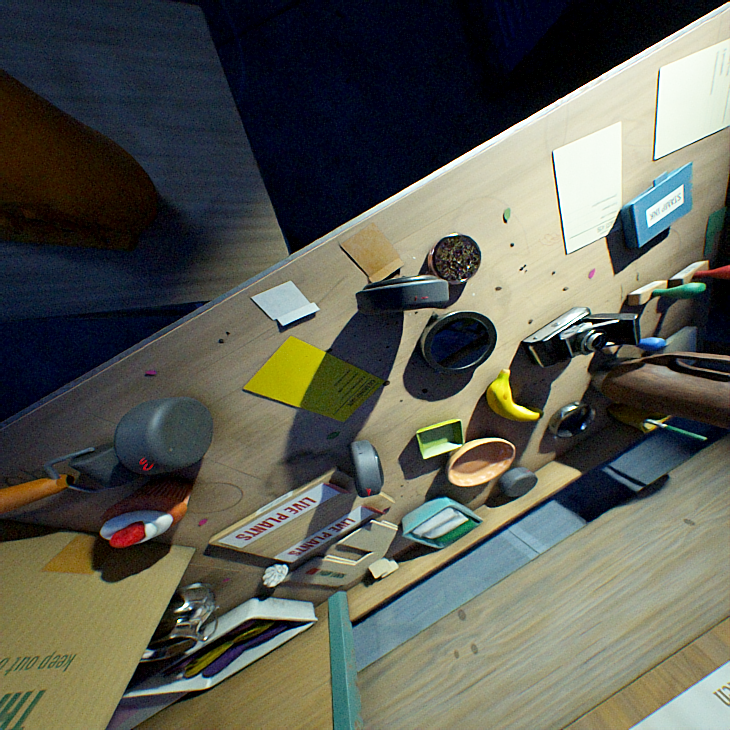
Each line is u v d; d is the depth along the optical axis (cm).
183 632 32.8
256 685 47.2
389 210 23.1
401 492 44.5
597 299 37.2
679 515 42.1
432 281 18.7
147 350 22.3
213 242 31.4
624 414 50.1
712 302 66.2
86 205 22.6
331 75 75.4
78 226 26.1
